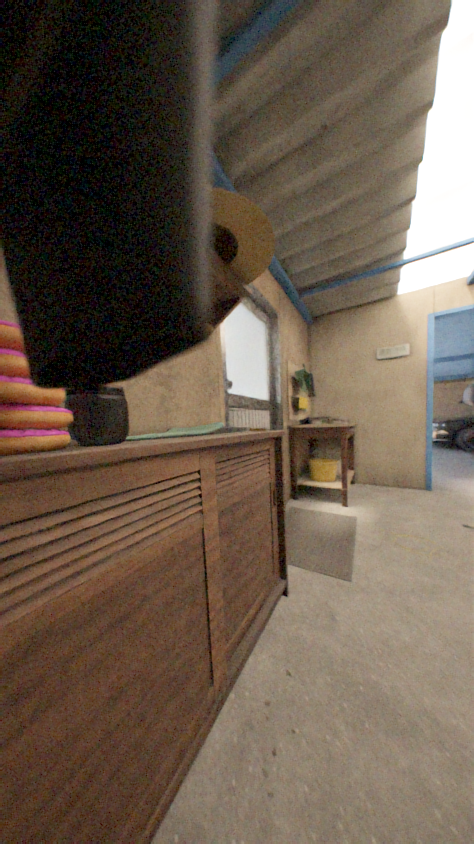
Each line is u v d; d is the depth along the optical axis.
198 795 0.413
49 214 0.083
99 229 0.075
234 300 0.867
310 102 0.828
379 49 0.715
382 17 0.679
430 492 2.082
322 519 1.558
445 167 1.081
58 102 0.073
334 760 0.451
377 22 0.687
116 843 0.306
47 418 0.254
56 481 0.248
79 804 0.271
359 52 0.730
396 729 0.493
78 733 0.270
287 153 1.026
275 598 0.778
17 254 0.103
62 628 0.257
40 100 0.077
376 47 0.715
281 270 1.658
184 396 0.895
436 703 0.536
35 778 0.236
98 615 0.290
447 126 0.926
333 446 2.532
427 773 0.431
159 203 0.070
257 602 0.717
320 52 0.750
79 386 0.177
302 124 0.878
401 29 0.683
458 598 0.847
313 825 0.379
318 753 0.461
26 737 0.230
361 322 2.290
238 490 0.623
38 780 0.238
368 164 1.062
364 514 1.635
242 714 0.527
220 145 0.981
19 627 0.222
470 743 0.469
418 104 0.836
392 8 0.666
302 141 0.986
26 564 0.227
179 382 0.872
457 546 1.191
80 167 0.074
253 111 0.885
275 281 1.727
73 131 0.073
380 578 0.967
